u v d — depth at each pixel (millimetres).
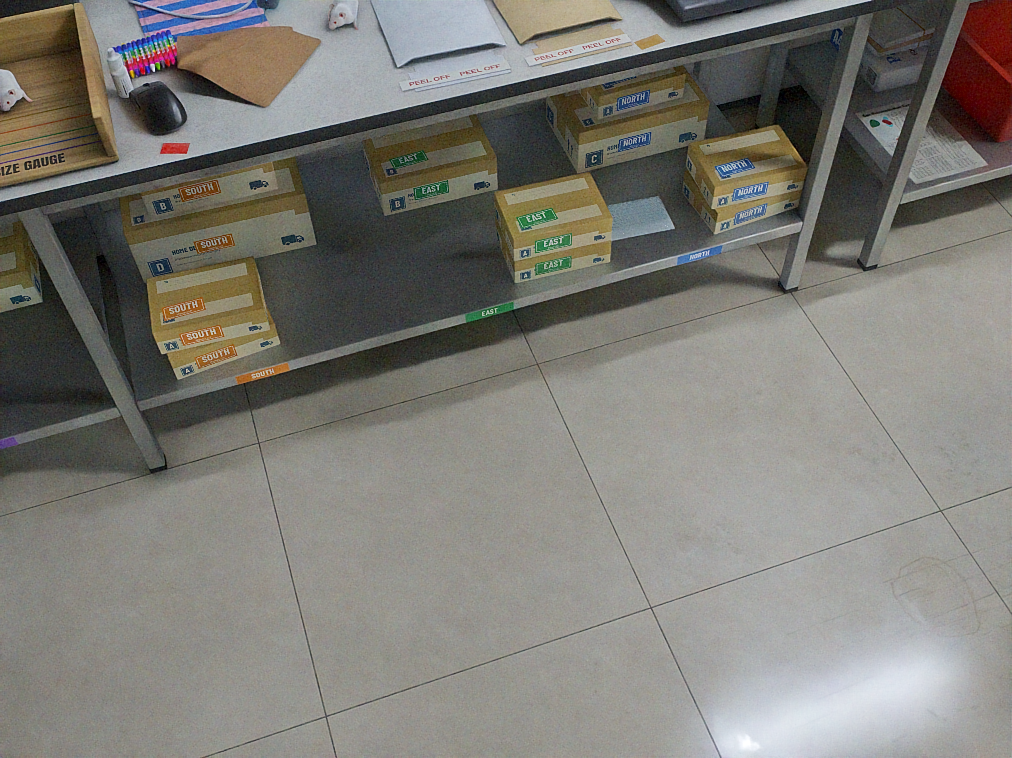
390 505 2091
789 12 1778
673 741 1800
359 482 2124
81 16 1663
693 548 2021
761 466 2129
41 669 1899
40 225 1621
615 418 2207
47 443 2196
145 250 2097
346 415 2225
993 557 1997
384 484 2120
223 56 1663
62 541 2056
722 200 2160
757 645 1900
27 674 1894
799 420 2195
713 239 2205
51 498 2115
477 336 2348
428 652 1904
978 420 2186
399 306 2110
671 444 2165
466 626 1933
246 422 2219
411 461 2152
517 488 2109
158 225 2062
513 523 2061
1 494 2123
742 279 2436
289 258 2196
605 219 2076
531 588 1977
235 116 1641
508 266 2163
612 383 2262
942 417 2193
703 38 1739
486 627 1931
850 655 1886
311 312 2105
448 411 2226
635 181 2317
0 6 1758
